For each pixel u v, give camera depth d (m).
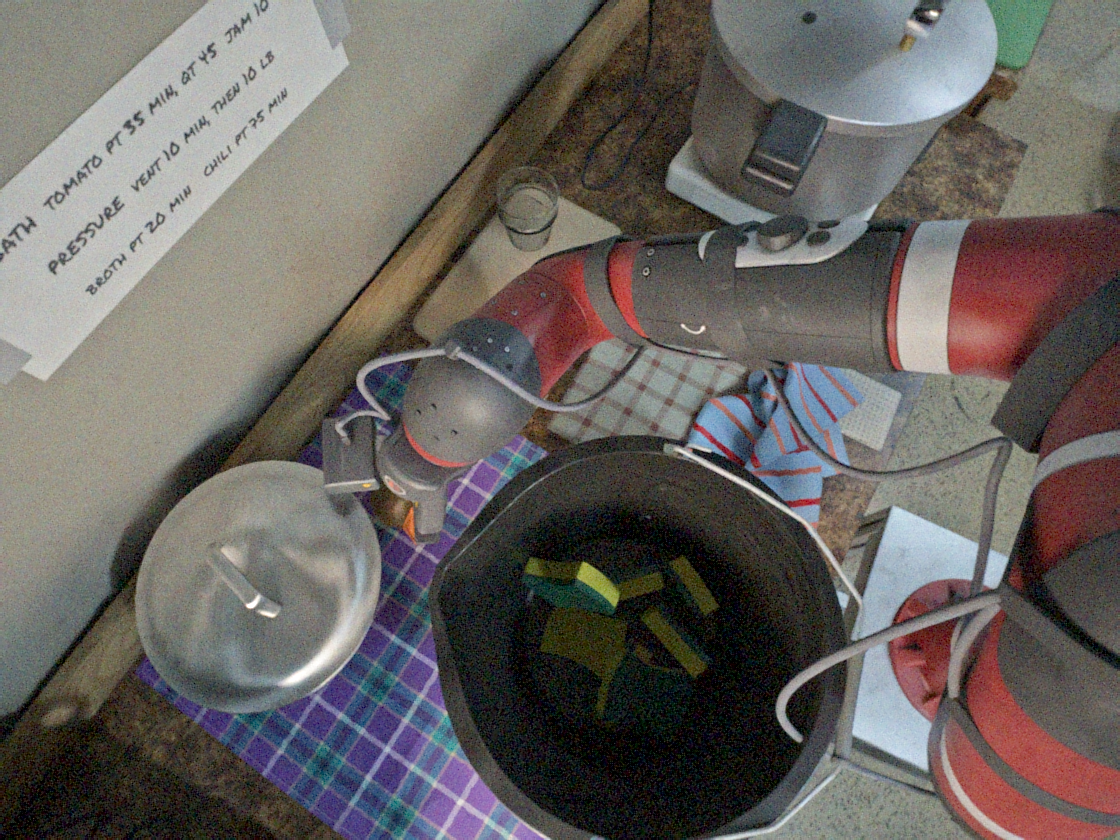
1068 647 0.226
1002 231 0.316
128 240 0.486
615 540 0.773
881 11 0.666
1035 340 0.298
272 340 0.713
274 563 0.576
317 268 0.718
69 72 0.389
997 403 1.780
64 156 0.411
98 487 0.593
